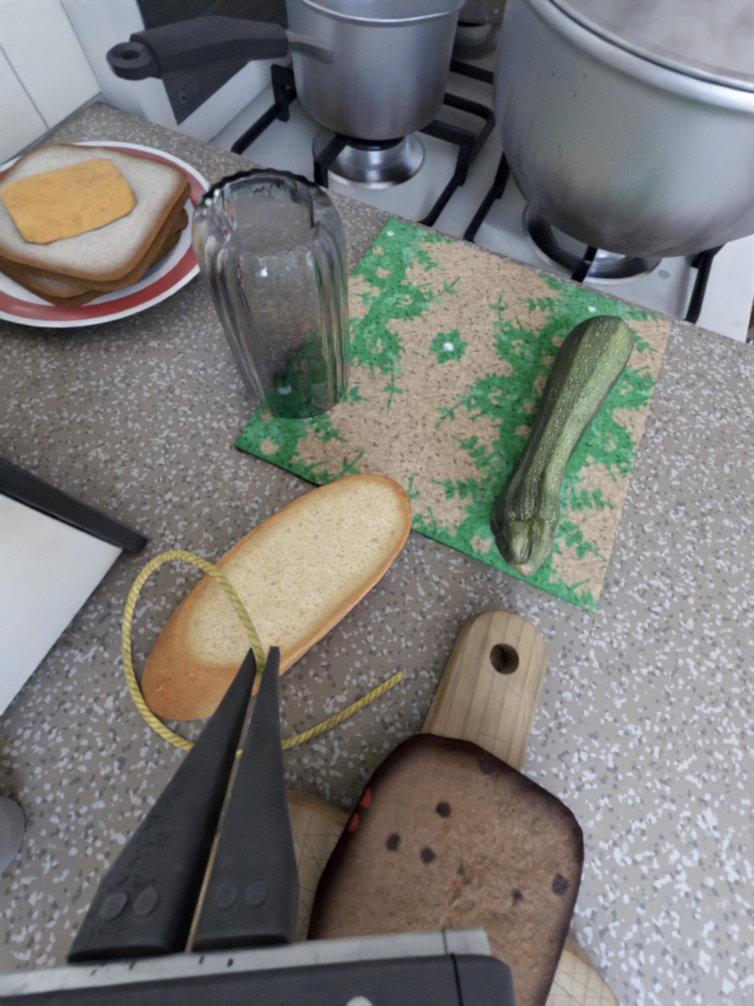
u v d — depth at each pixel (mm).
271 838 95
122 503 222
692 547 229
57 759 179
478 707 178
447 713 177
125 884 87
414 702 194
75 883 165
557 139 258
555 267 376
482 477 234
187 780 108
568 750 190
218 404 247
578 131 247
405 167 412
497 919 142
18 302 247
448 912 142
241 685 139
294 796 168
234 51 252
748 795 187
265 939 81
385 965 73
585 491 234
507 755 172
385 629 205
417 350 265
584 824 180
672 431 256
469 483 232
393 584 213
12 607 161
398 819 150
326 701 192
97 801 174
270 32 268
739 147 221
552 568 217
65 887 164
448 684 181
